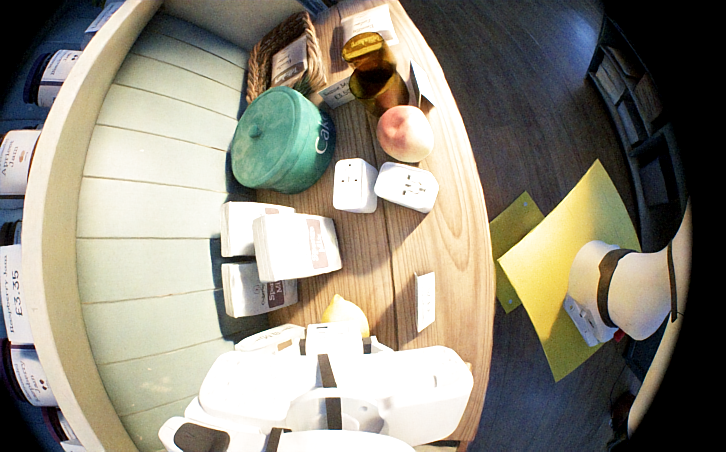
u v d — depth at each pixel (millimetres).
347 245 387
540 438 552
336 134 400
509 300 870
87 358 131
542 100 703
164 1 214
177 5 251
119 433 111
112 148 239
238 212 347
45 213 62
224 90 452
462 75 967
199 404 111
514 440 675
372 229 361
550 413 580
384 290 349
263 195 511
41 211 56
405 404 97
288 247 294
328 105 410
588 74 391
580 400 455
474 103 954
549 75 627
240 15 370
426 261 313
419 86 264
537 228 301
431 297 296
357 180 319
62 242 111
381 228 353
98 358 177
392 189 290
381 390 125
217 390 116
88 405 66
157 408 232
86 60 60
